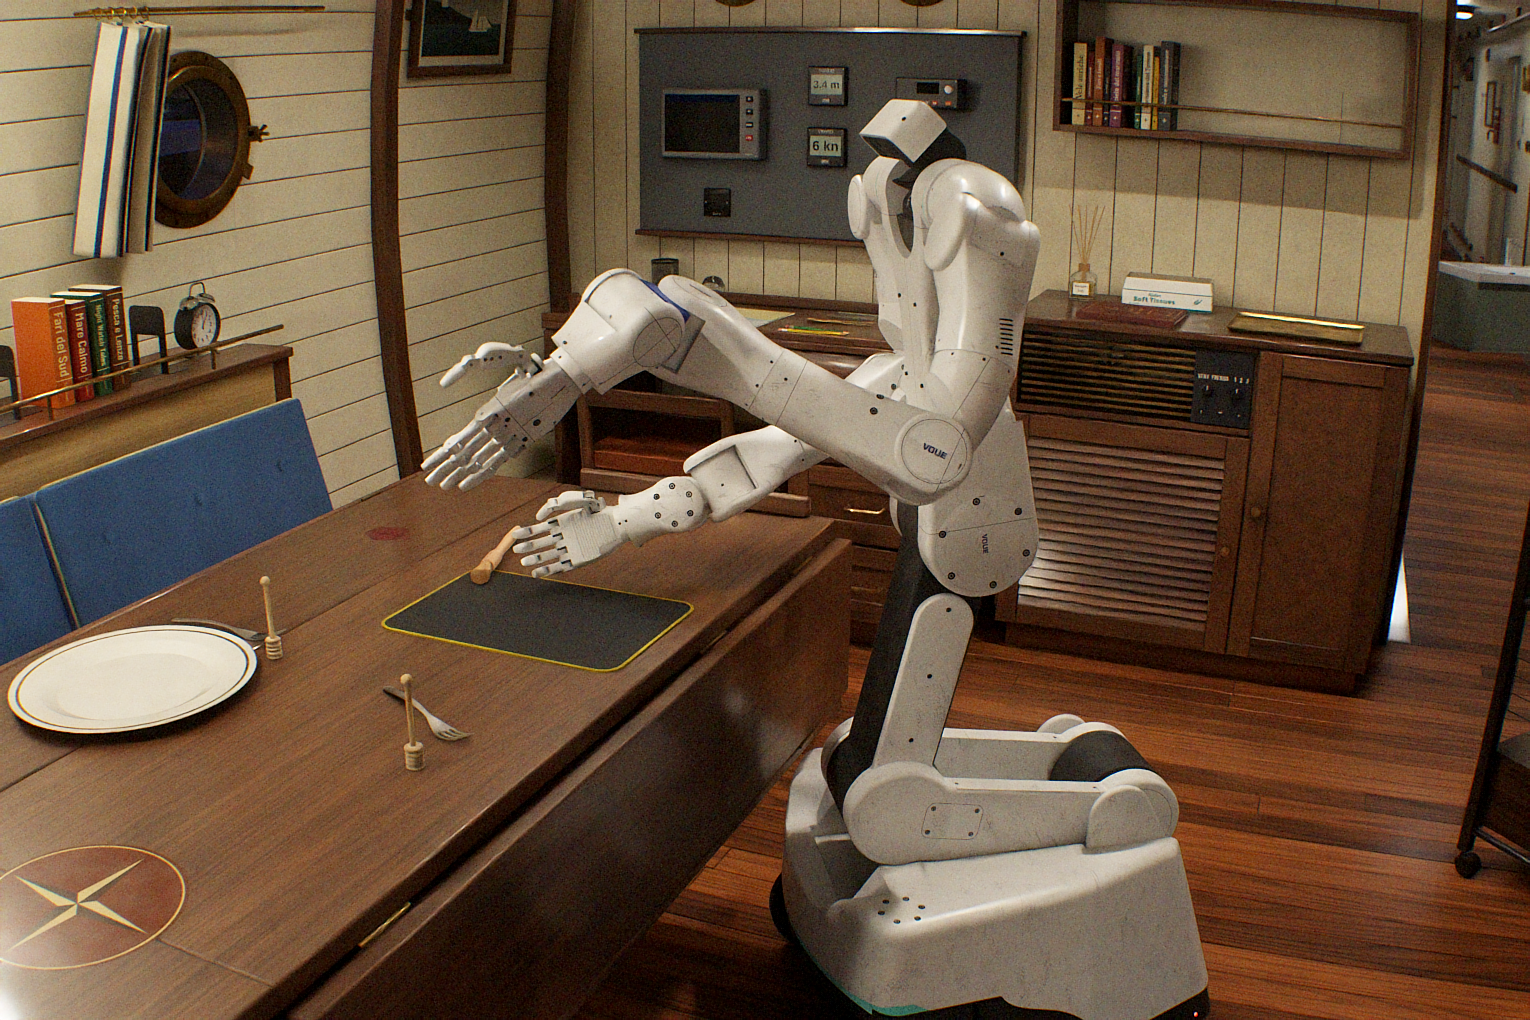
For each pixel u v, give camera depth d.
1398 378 3.007
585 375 1.424
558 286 4.111
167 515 2.326
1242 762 3.001
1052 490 3.421
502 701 1.618
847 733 2.060
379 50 3.159
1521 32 8.759
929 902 1.855
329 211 3.153
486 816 1.380
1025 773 2.150
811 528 2.226
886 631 1.962
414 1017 1.232
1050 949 1.881
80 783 1.386
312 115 3.025
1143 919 1.956
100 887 1.201
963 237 1.502
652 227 4.031
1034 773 2.153
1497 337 7.744
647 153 3.966
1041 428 3.374
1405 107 3.037
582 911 1.534
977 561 1.831
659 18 3.879
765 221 3.895
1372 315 3.394
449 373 1.374
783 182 3.840
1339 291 3.409
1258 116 3.342
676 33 3.821
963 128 3.606
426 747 1.503
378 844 1.308
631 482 2.374
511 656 1.741
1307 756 3.019
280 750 1.483
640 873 1.668
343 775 1.436
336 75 3.068
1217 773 2.956
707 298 1.478
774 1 3.740
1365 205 3.318
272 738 1.509
